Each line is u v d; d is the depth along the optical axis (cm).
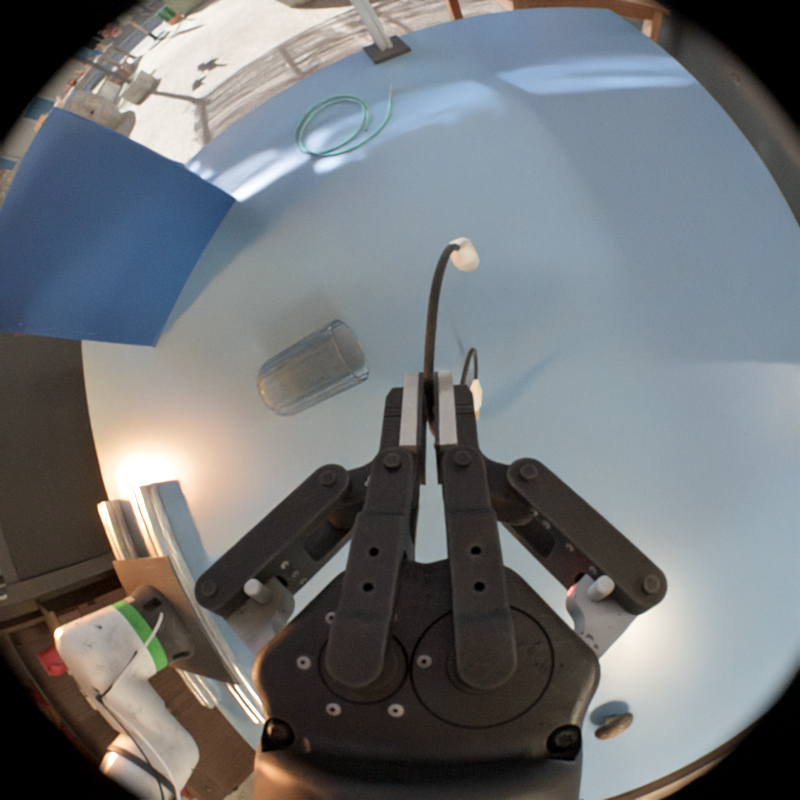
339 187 38.5
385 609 7.0
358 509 10.6
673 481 29.6
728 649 25.0
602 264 31.1
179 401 46.2
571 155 31.0
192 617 42.6
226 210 42.9
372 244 37.5
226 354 43.3
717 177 25.2
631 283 30.4
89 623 29.4
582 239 31.6
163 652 37.2
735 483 27.0
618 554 7.5
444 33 33.6
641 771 26.0
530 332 33.5
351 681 5.6
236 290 42.7
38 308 25.1
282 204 40.7
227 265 43.2
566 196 31.7
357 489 10.6
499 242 33.9
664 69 24.3
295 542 9.1
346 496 10.3
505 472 10.5
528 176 32.6
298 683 6.2
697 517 28.6
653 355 30.1
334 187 38.7
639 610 6.5
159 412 47.7
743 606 25.2
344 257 38.4
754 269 25.1
